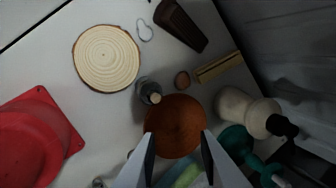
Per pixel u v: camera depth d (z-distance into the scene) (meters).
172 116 0.409
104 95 0.371
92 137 0.380
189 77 0.404
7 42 0.314
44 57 0.333
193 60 0.407
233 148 0.446
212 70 0.395
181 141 0.406
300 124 0.450
